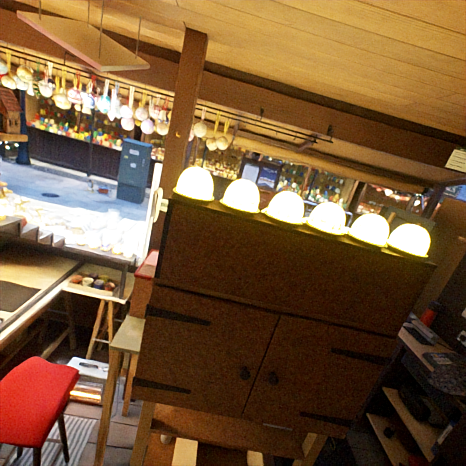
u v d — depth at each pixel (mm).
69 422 1681
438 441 1621
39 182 6014
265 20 915
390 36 811
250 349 805
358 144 1701
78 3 1253
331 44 956
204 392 864
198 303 752
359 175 2621
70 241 1697
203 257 724
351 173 2617
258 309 766
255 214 743
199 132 1681
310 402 877
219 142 1596
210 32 1145
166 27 1230
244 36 1090
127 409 1775
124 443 1656
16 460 1458
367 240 723
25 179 5957
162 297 746
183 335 789
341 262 727
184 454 1358
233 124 2423
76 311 2403
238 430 1056
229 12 929
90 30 1212
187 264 731
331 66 1152
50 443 1562
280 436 1078
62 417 1330
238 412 894
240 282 749
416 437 1714
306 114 1643
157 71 1571
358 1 695
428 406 1989
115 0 1100
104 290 1779
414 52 865
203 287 755
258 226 694
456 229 2311
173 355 814
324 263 729
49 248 2007
